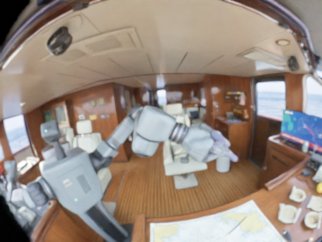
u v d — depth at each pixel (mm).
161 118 282
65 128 2130
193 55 1017
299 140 991
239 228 386
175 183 1928
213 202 1448
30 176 520
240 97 2184
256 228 353
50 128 268
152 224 458
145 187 1862
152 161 2798
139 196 1625
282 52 585
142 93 4558
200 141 282
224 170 2136
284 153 1067
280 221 331
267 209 448
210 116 3110
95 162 485
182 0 257
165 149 1901
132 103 4063
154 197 1623
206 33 520
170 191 1768
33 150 1329
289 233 214
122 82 2671
